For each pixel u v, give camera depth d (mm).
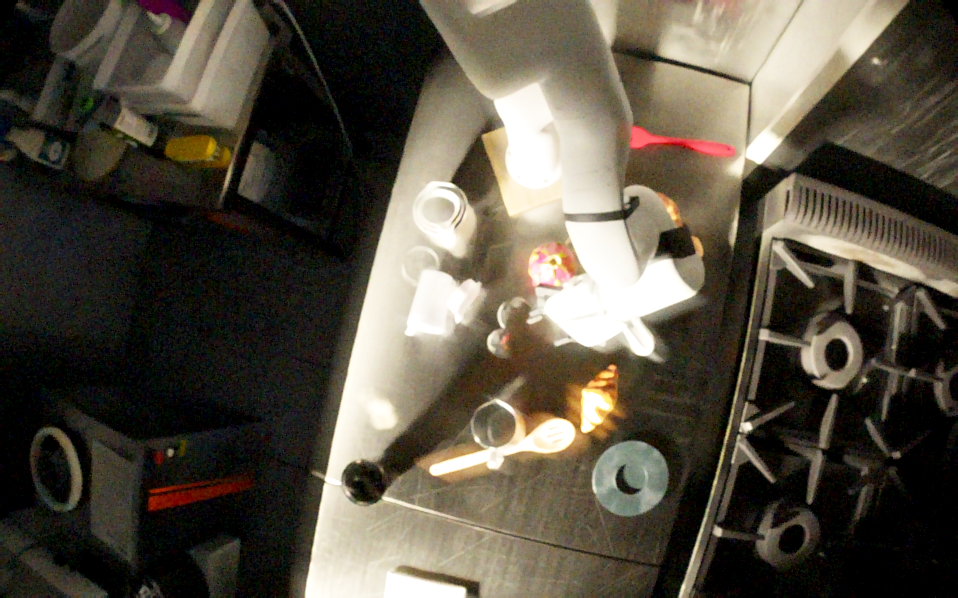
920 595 883
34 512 1412
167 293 2082
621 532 986
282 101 1824
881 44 530
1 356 1369
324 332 1967
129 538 1143
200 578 1529
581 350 1027
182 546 1414
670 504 978
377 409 1069
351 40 1297
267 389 1980
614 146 521
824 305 993
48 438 1230
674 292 621
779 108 838
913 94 593
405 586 1015
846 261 937
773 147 939
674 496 978
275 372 1981
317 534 1064
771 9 771
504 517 1018
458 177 1089
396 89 1568
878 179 907
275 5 1143
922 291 891
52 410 1253
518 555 1008
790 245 958
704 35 933
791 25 774
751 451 920
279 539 1924
